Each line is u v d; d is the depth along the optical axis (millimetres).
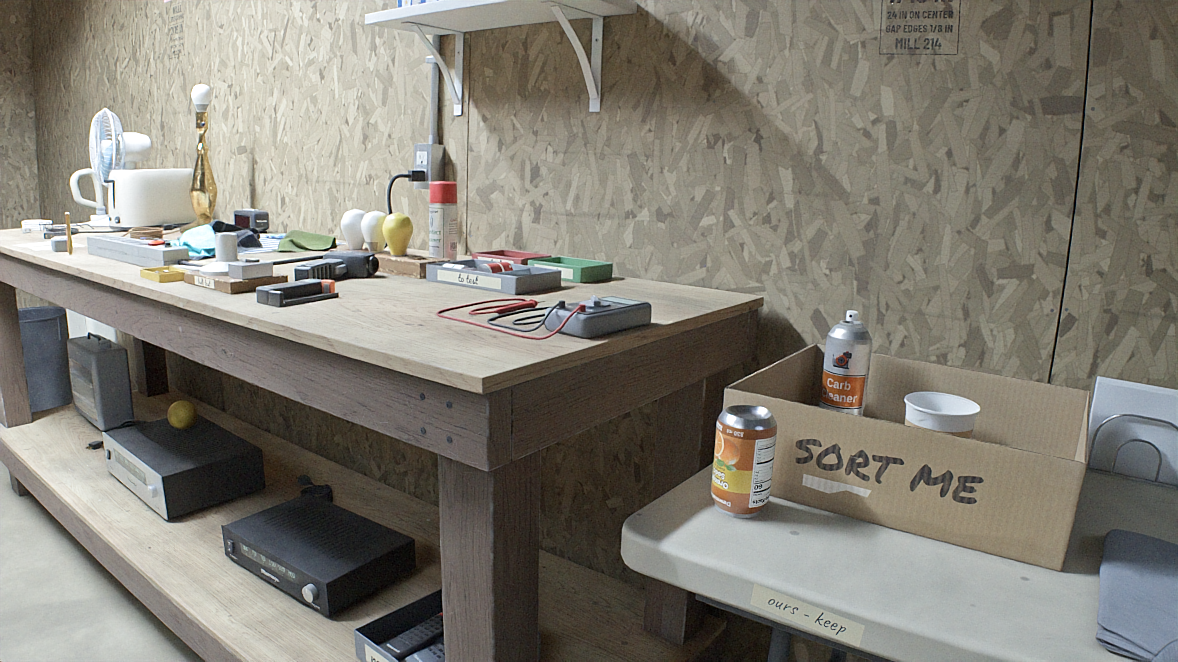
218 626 1324
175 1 2397
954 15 1066
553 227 1581
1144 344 987
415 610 1373
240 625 1335
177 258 1387
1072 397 935
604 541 1639
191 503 1742
